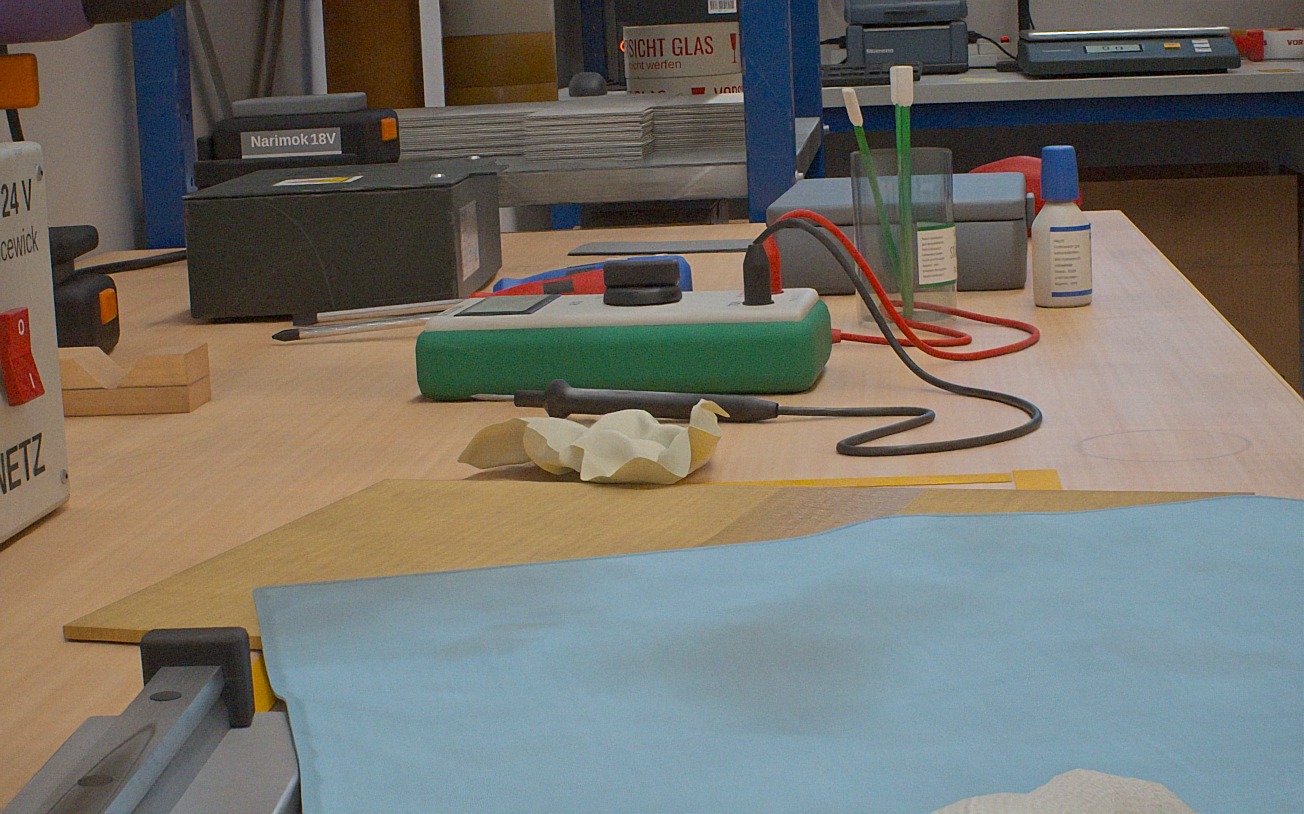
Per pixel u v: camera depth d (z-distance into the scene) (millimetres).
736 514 789
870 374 1091
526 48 2420
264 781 521
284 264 1374
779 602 666
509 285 1339
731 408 982
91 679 640
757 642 623
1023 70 4143
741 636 628
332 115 1679
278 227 1371
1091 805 375
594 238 1774
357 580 715
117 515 856
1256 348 4055
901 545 716
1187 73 3817
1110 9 4525
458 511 814
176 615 687
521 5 2413
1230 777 511
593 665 619
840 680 596
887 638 622
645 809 515
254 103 1694
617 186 1922
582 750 556
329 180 1425
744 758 544
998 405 996
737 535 758
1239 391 1001
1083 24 4534
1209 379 1034
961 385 1049
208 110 2185
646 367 1049
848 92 1209
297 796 520
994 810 353
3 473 802
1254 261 4032
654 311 1054
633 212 2080
